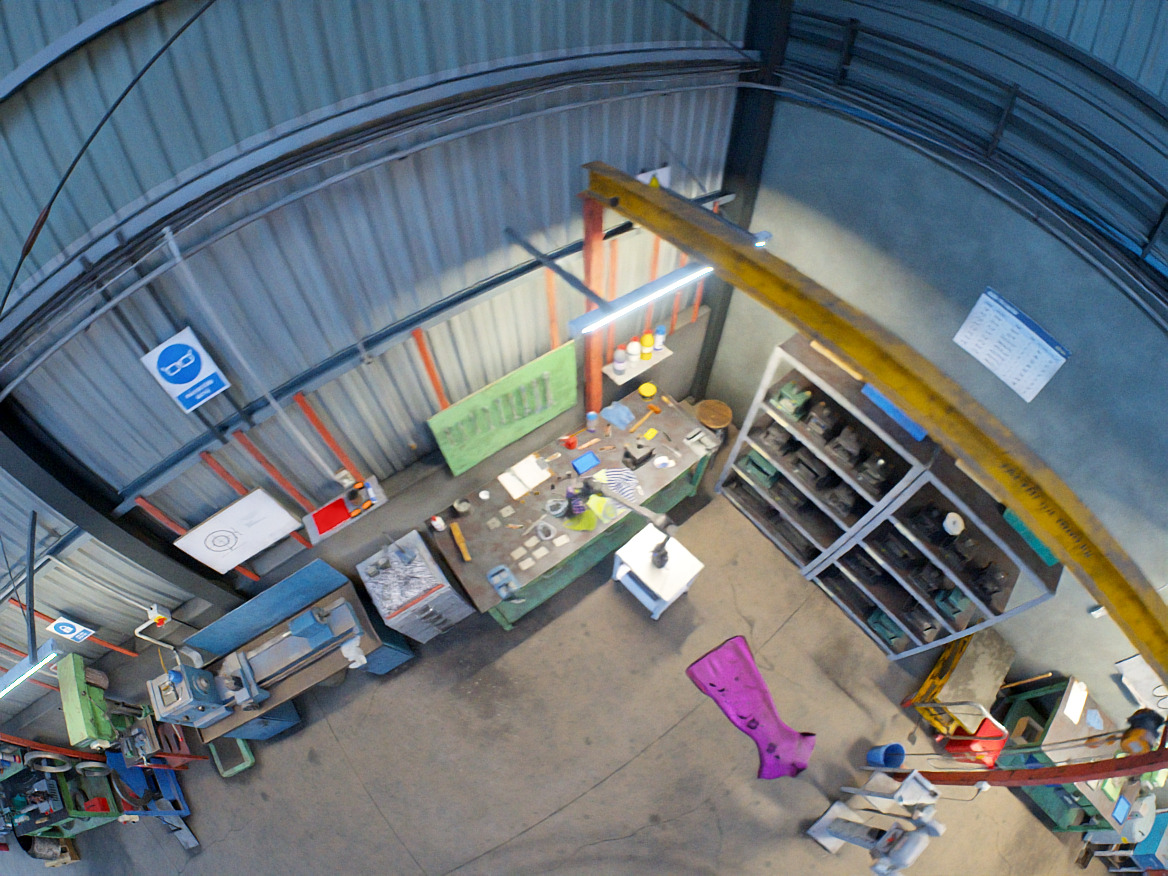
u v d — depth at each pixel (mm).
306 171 1334
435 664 2997
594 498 3010
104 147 742
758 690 2875
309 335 1774
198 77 848
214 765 2125
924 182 1892
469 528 2854
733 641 3131
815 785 2371
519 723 2756
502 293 2238
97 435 1205
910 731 2526
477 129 1524
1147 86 688
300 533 2438
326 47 1073
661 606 2898
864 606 3048
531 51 1552
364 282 1809
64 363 961
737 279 1651
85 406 1112
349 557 2741
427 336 2233
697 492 3976
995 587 1914
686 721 2775
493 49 1455
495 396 2657
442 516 2898
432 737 2635
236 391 1655
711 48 2027
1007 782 1297
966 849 1712
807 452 2934
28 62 332
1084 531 823
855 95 1856
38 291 724
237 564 2015
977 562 2154
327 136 1301
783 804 2306
